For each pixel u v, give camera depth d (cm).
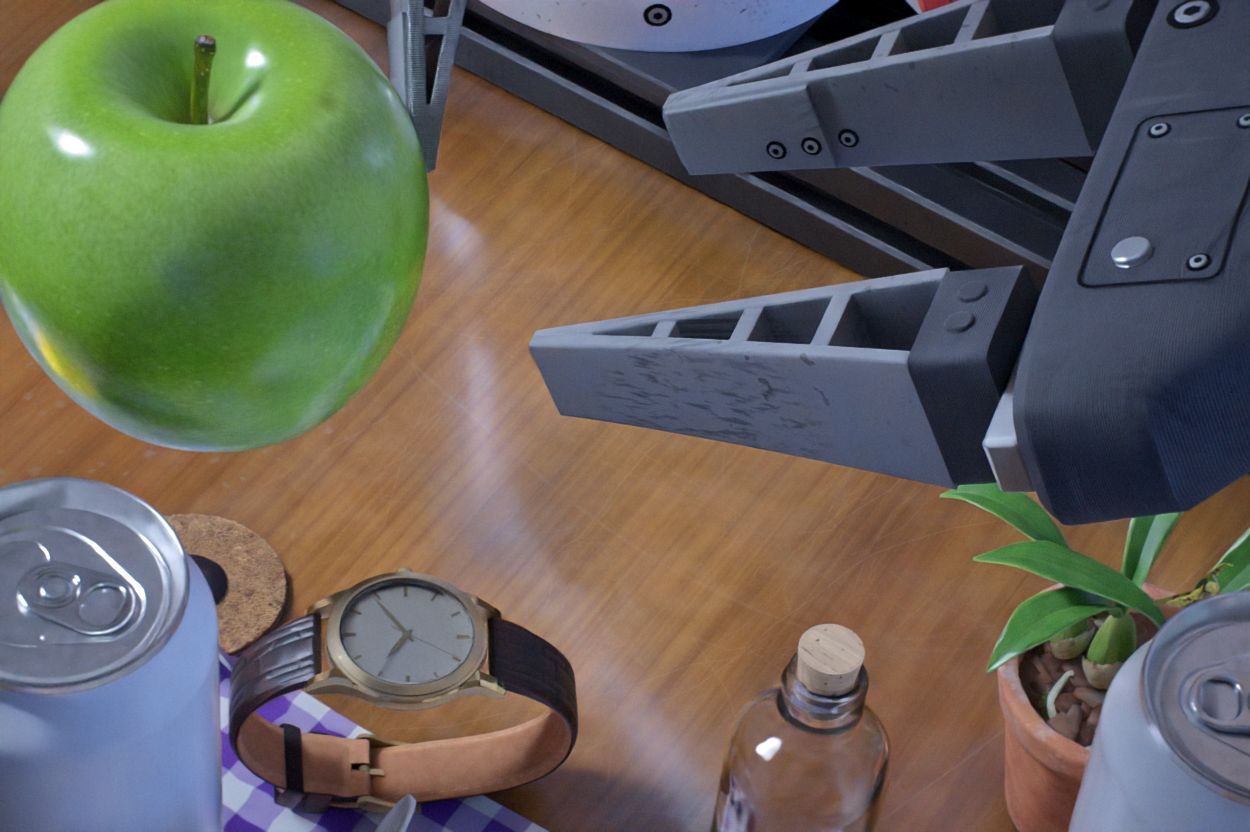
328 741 88.7
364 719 90.5
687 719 91.2
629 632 93.0
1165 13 53.8
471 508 95.5
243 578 93.0
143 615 71.5
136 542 72.8
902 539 95.8
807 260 102.8
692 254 102.7
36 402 97.0
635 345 53.1
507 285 101.3
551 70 105.1
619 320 53.9
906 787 90.2
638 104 104.4
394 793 88.3
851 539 95.7
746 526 95.8
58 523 73.0
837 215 101.8
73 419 96.7
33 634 71.0
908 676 92.7
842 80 57.3
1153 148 50.9
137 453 96.0
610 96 104.5
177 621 71.0
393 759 89.0
